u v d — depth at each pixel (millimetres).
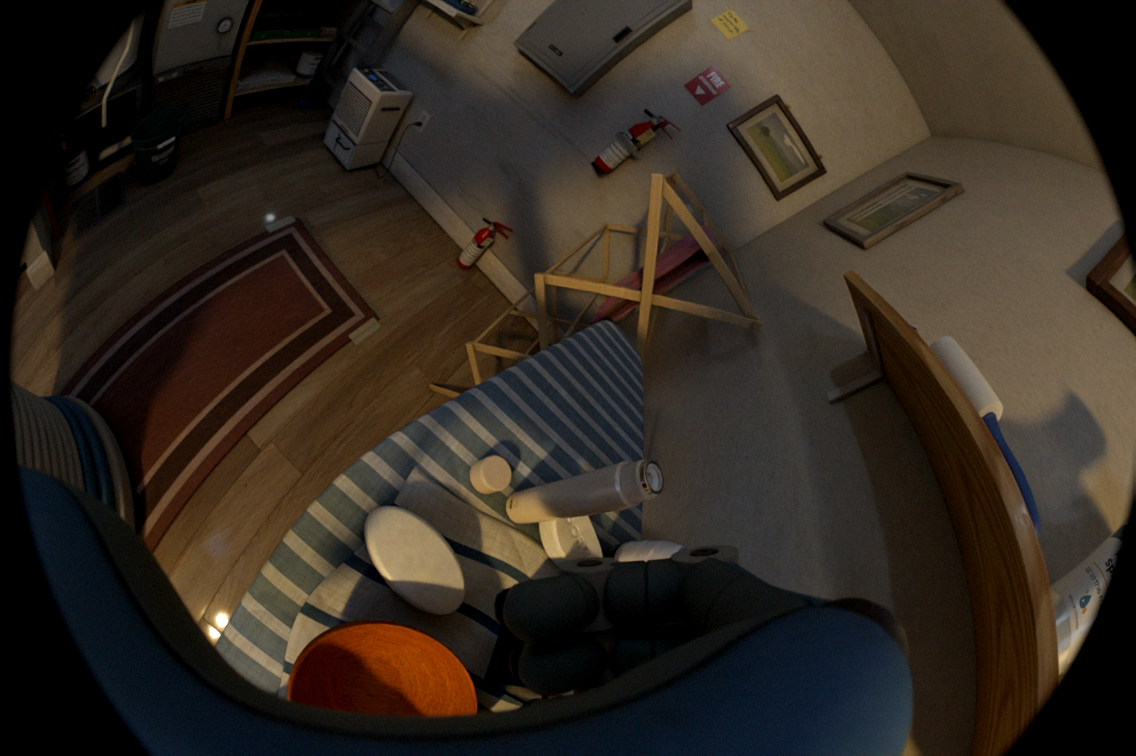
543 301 763
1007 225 172
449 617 196
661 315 1241
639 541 303
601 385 464
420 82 1049
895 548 194
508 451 308
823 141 773
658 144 1034
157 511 296
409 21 806
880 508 238
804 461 372
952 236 310
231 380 618
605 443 418
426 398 1155
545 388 380
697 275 1292
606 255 1316
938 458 183
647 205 1208
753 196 1030
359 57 950
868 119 619
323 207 1043
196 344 533
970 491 113
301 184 969
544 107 1051
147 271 368
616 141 1015
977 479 101
